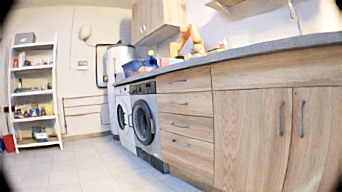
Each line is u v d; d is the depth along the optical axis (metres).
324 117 0.413
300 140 0.498
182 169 1.146
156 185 1.219
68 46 2.478
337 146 0.357
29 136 2.024
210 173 0.919
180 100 1.104
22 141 1.796
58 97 2.400
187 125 1.058
